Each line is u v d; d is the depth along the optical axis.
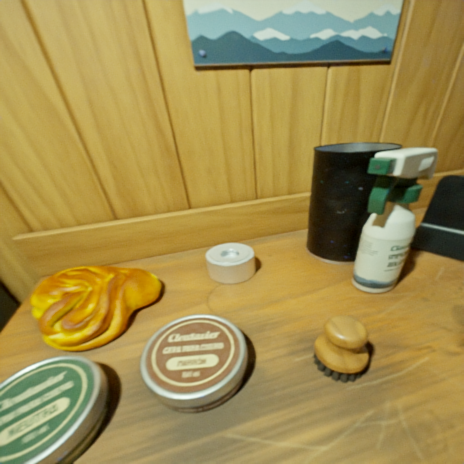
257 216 0.448
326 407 0.192
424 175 0.247
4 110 0.295
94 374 0.202
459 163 0.541
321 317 0.278
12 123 0.303
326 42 0.343
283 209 0.456
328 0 0.319
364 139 0.446
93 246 0.394
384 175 0.222
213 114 0.358
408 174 0.220
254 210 0.440
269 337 0.257
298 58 0.345
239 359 0.205
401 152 0.213
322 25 0.332
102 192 0.373
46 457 0.153
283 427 0.181
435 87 0.430
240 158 0.403
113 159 0.354
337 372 0.206
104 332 0.262
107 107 0.320
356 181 0.297
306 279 0.344
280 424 0.183
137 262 0.420
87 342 0.253
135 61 0.303
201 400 0.183
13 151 0.318
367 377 0.211
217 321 0.247
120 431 0.186
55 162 0.337
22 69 0.280
